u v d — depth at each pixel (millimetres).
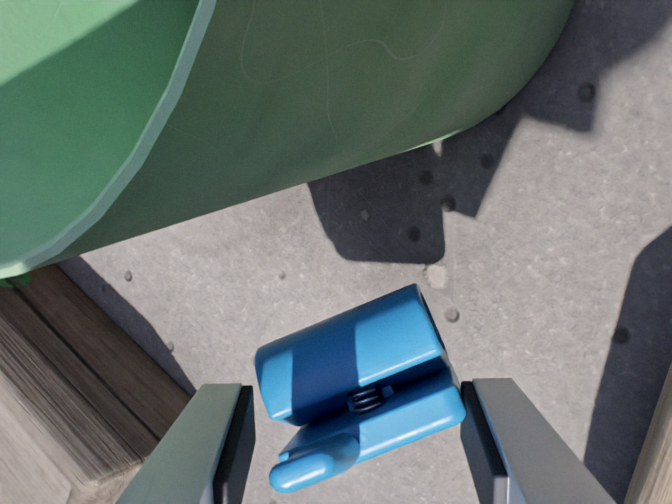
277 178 119
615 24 169
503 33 142
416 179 202
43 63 165
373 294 214
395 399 141
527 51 161
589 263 179
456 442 206
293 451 133
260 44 83
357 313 143
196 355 258
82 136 159
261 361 143
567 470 104
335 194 217
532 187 184
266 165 108
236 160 99
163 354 267
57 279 286
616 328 178
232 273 243
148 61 184
